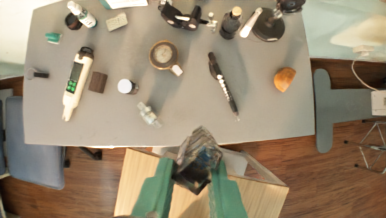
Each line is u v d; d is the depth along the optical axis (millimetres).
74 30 391
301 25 404
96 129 385
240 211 73
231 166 1034
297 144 1198
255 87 396
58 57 388
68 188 1148
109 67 390
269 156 1191
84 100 386
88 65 371
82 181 1154
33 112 381
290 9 302
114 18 383
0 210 941
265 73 397
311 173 1193
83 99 386
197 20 341
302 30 404
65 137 382
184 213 554
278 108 395
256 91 395
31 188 1136
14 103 709
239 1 402
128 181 554
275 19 359
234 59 397
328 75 1111
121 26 388
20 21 429
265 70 398
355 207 1192
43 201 1135
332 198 1190
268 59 399
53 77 386
